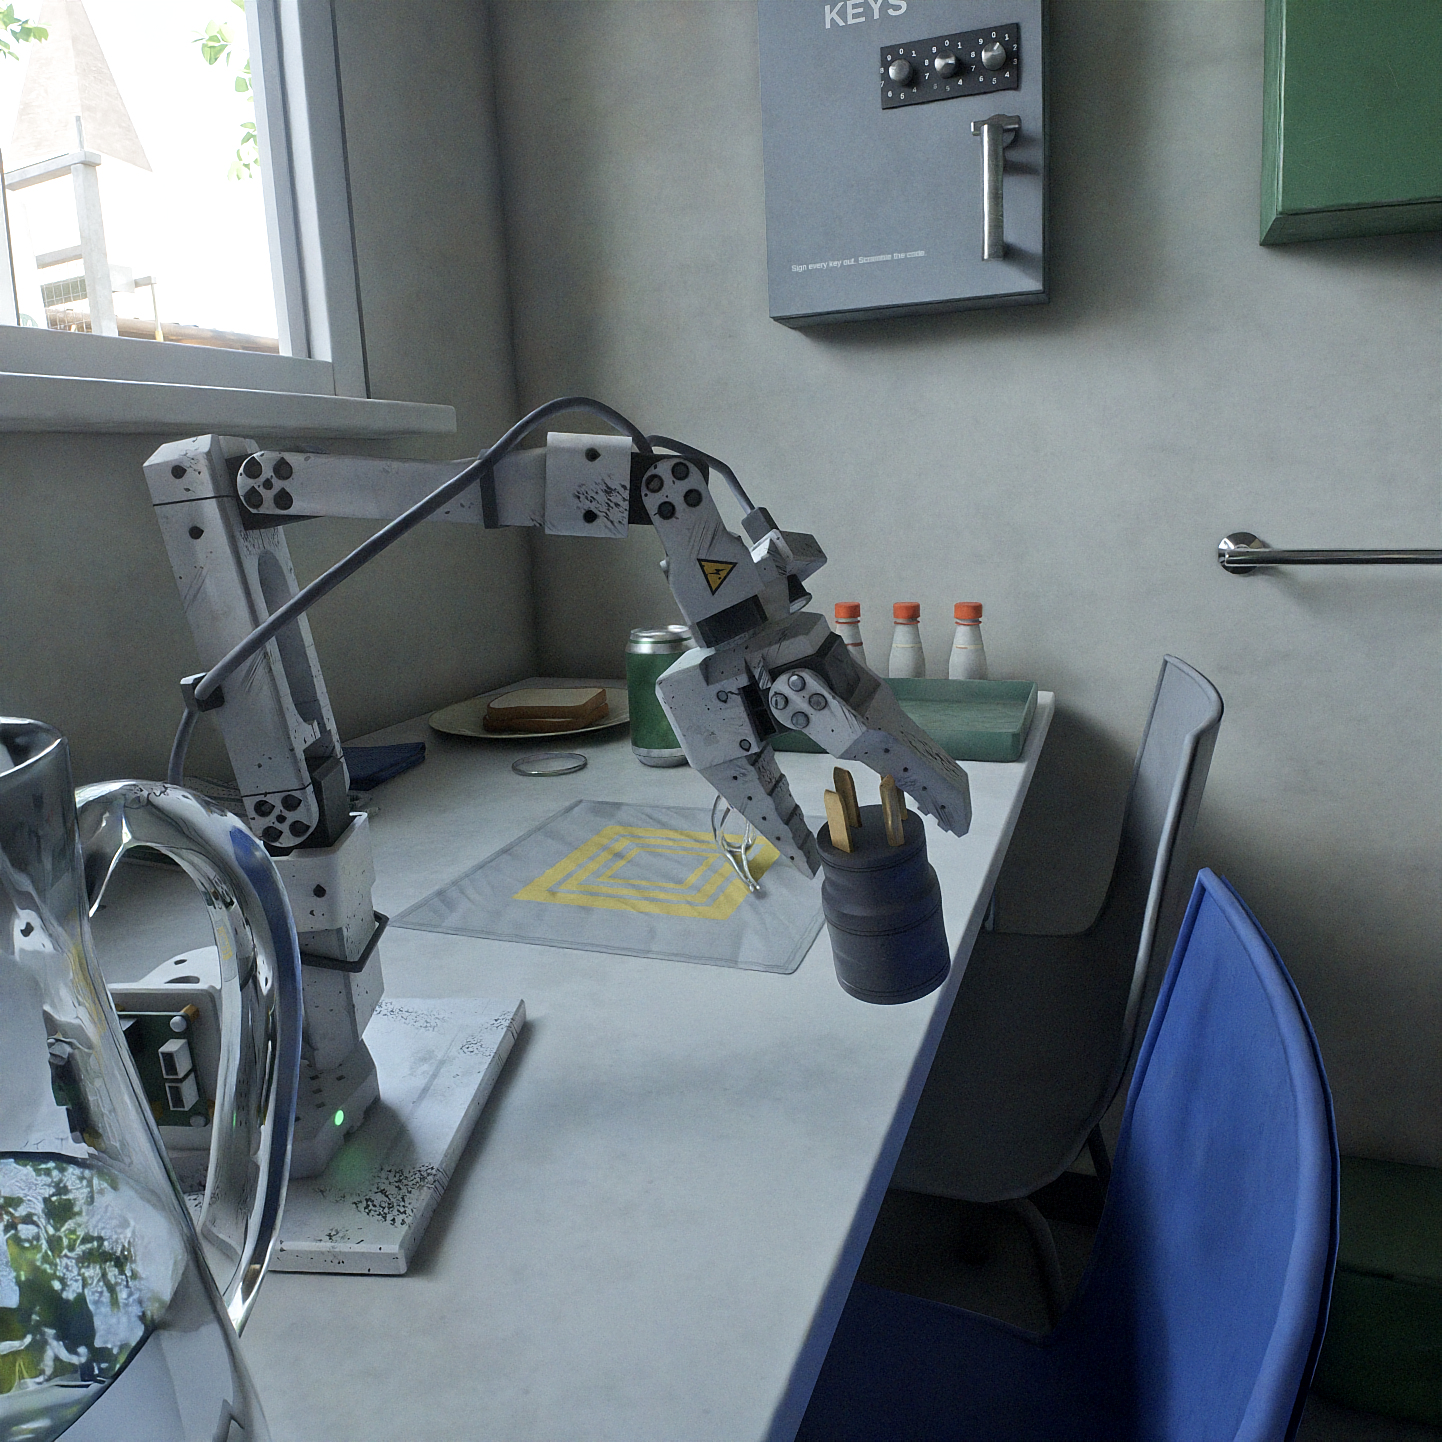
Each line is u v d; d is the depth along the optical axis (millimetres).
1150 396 1095
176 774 362
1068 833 1235
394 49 1113
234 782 947
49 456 775
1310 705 1103
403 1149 374
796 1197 357
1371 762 1092
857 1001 493
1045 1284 776
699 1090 425
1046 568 1176
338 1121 375
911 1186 737
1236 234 1030
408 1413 274
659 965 541
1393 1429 1000
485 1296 317
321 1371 289
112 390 726
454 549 1265
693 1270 325
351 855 386
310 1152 358
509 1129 404
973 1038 981
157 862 720
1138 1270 469
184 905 651
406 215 1150
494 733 1074
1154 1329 420
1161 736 957
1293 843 1141
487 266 1300
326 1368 290
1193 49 1005
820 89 1069
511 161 1307
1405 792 1086
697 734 386
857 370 1206
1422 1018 1128
